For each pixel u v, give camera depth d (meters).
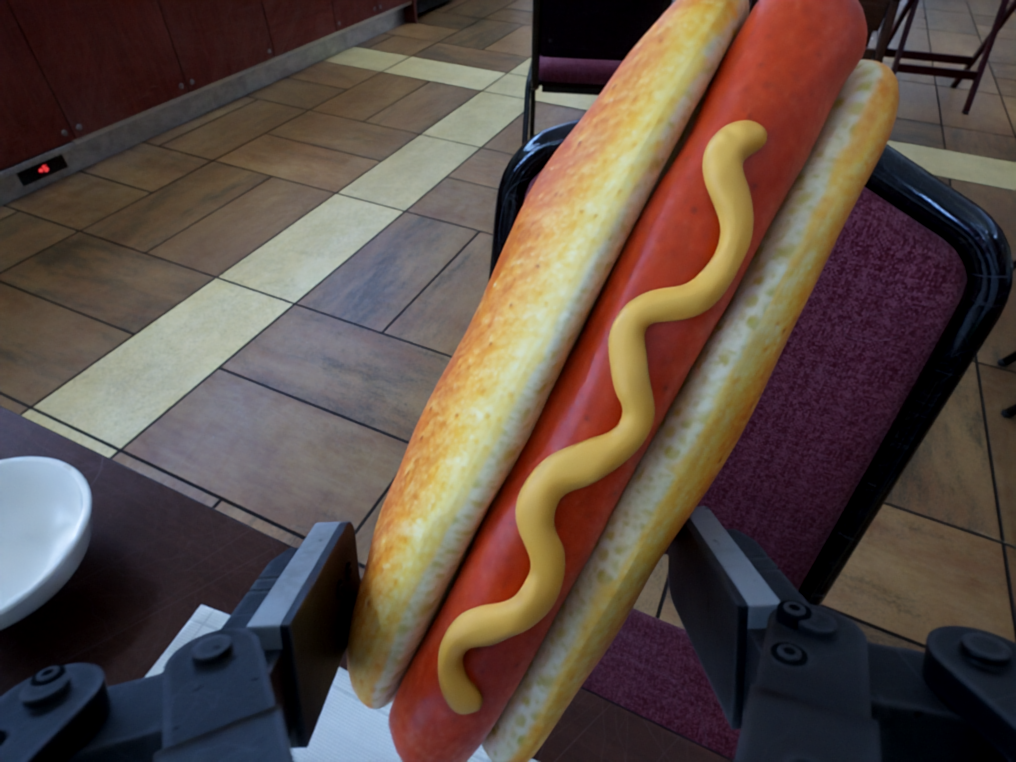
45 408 1.443
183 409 1.448
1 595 0.326
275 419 1.430
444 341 1.643
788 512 0.536
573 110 2.859
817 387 0.472
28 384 1.499
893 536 1.231
